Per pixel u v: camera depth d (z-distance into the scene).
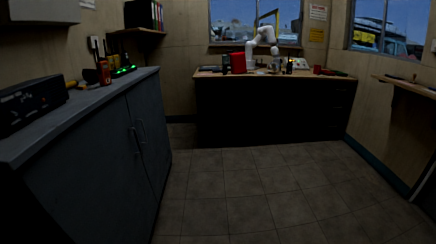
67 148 0.359
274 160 1.580
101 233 0.436
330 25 1.871
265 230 0.939
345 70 1.729
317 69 1.622
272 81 2.136
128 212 0.642
